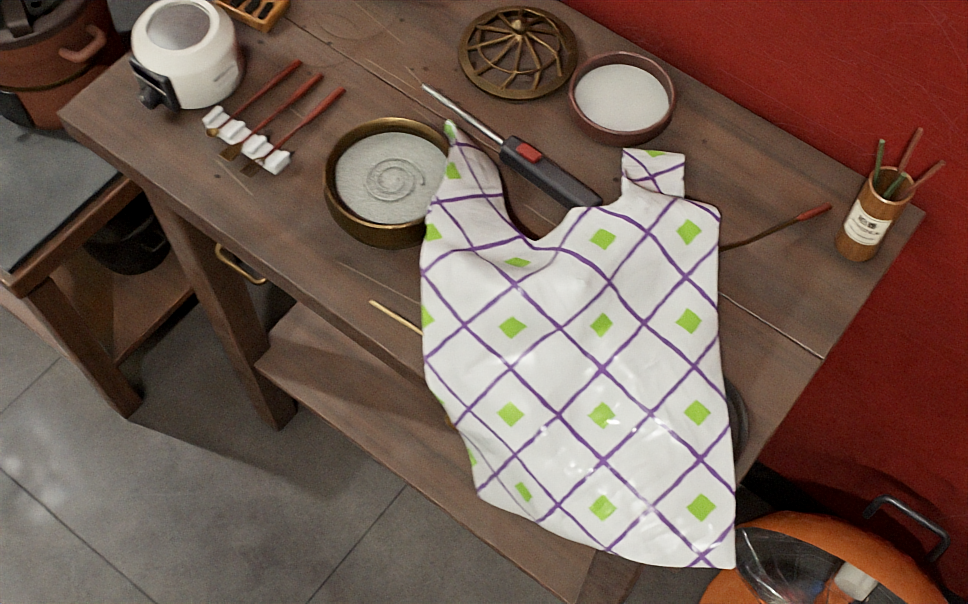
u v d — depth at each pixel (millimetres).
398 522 1690
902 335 1162
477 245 884
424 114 1035
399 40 1076
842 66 932
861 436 1374
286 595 1636
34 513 1689
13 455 1731
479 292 855
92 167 1386
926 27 846
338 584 1645
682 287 895
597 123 1022
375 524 1688
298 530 1682
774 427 895
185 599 1632
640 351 876
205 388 1788
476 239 887
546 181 976
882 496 1191
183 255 1262
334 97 1034
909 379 1214
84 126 1024
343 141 946
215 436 1750
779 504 1686
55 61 1290
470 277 856
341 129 1026
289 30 1080
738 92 1041
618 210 889
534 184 994
